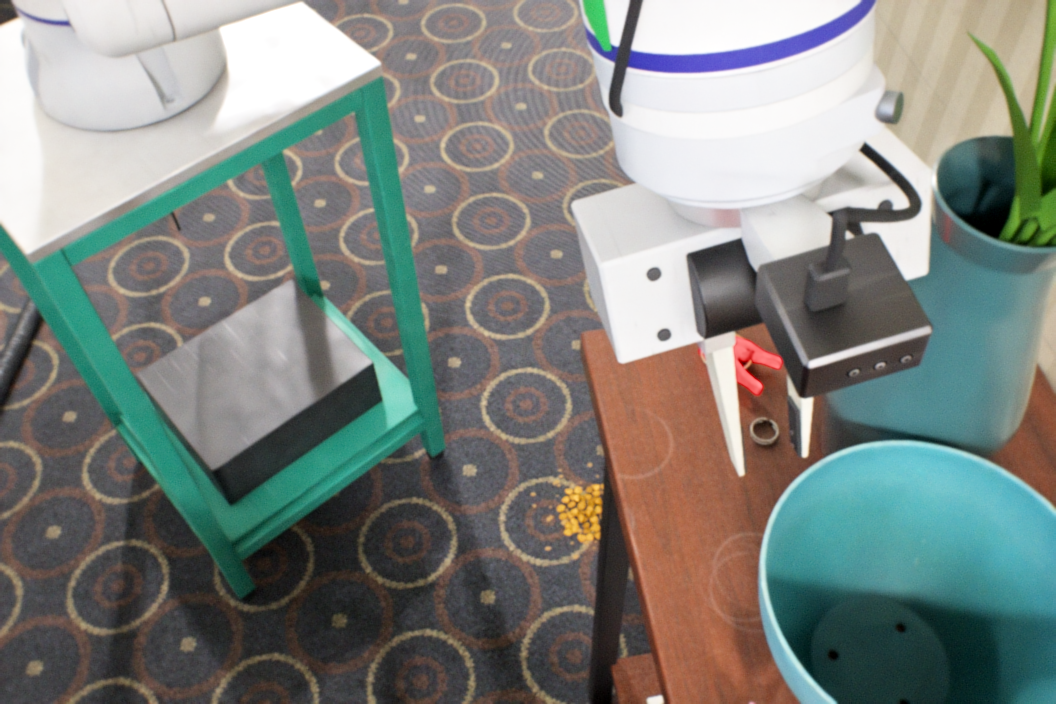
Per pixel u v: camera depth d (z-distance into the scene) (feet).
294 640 4.843
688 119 1.076
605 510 3.121
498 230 6.480
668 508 2.305
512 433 5.537
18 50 3.515
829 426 2.203
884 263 1.049
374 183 3.827
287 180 4.895
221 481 4.570
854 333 1.010
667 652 2.100
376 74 3.437
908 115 3.062
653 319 1.293
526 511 5.243
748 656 2.091
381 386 5.148
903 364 1.046
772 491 2.326
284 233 5.185
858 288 1.037
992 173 1.822
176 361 4.857
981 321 1.787
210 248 6.437
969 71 2.688
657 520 2.287
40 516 5.280
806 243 1.097
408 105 7.261
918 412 1.951
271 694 4.685
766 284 1.061
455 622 4.883
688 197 1.152
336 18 7.932
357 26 7.861
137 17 1.111
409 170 6.842
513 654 4.780
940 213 1.706
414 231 6.491
